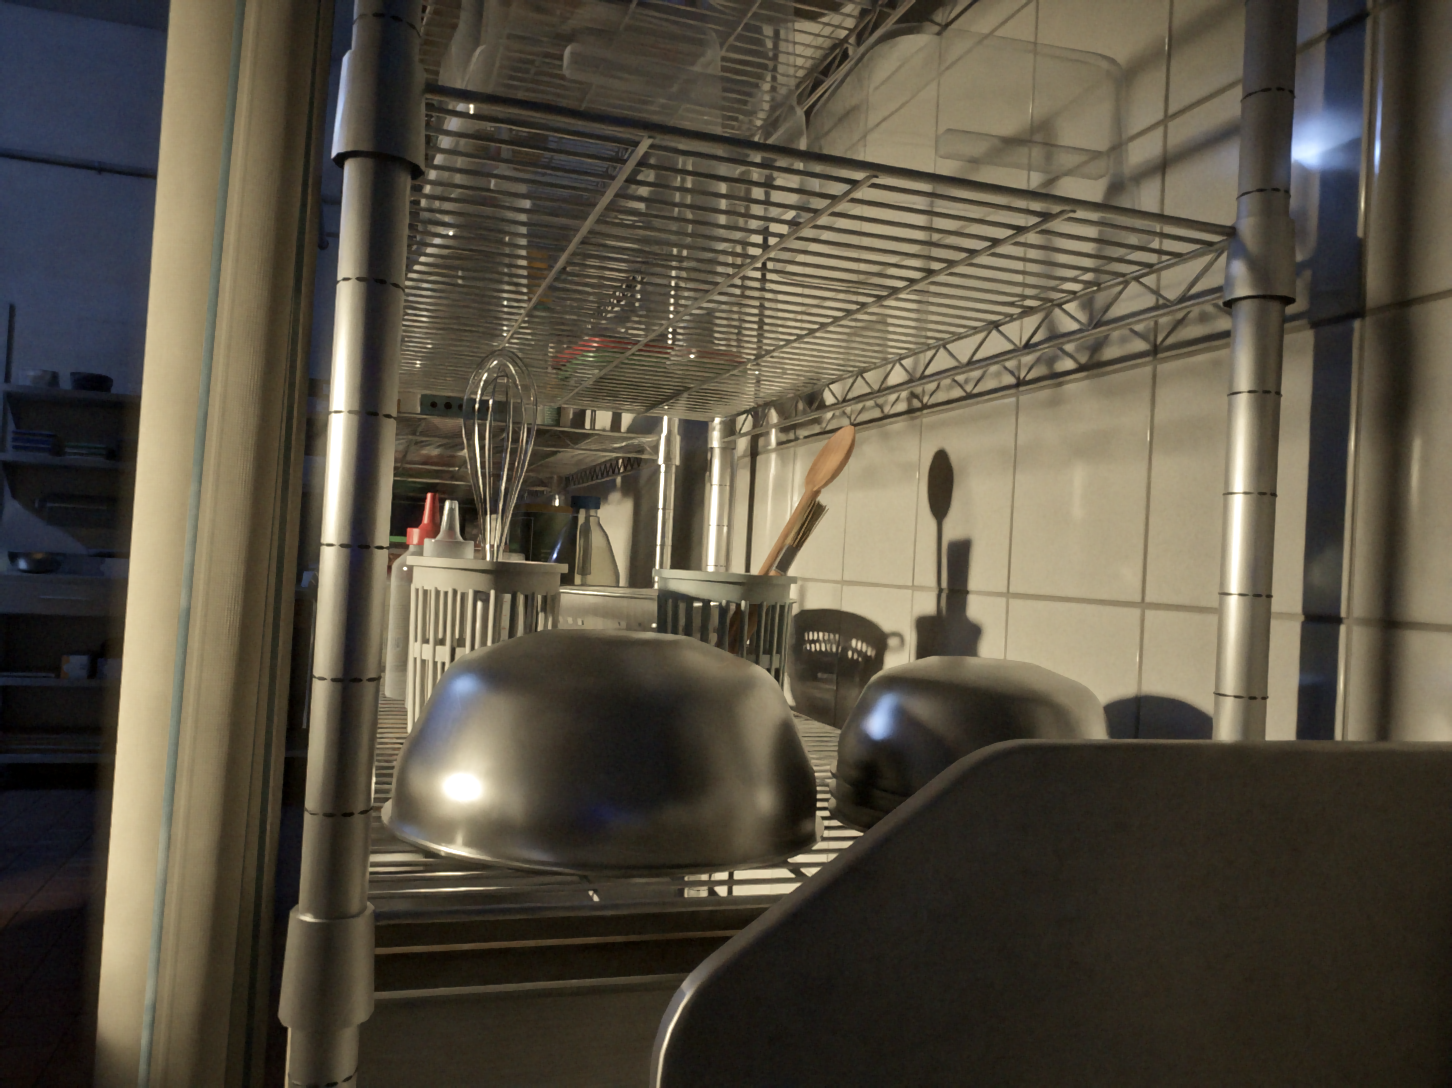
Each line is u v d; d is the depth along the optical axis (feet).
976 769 1.192
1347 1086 1.346
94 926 10.135
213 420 4.240
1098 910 1.238
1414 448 1.738
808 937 1.131
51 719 16.200
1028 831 1.210
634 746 1.699
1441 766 1.393
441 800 1.729
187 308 4.356
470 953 1.996
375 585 1.405
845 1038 1.144
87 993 8.663
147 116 16.693
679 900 1.563
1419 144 1.760
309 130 4.563
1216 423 2.149
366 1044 1.815
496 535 2.637
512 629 2.494
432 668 2.491
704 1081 1.097
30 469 16.215
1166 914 1.265
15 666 16.061
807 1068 1.131
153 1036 4.122
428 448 6.294
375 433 1.398
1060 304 2.377
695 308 2.576
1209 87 2.219
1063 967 1.224
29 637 16.116
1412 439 1.742
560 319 2.859
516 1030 1.889
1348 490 1.851
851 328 2.766
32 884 11.233
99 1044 4.319
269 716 4.504
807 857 3.917
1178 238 1.922
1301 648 1.923
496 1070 1.877
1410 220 1.768
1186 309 2.007
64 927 10.076
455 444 5.978
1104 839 1.240
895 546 3.411
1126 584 2.373
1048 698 1.940
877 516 3.543
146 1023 4.113
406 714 3.196
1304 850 1.326
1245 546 1.823
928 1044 1.173
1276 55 1.834
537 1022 1.900
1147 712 2.286
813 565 4.021
